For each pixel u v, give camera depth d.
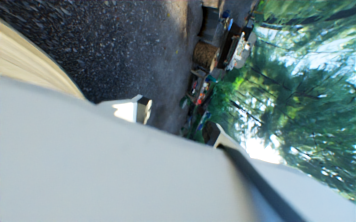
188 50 1.660
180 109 2.929
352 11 10.541
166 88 1.673
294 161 8.677
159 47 1.081
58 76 0.121
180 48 1.428
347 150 8.074
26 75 0.107
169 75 1.547
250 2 4.617
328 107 8.095
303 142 8.751
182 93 2.434
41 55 0.114
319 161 9.753
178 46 1.367
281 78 10.288
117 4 0.530
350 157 8.937
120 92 0.921
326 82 8.752
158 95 1.564
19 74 0.105
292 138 9.855
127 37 0.713
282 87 11.310
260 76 12.561
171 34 1.128
